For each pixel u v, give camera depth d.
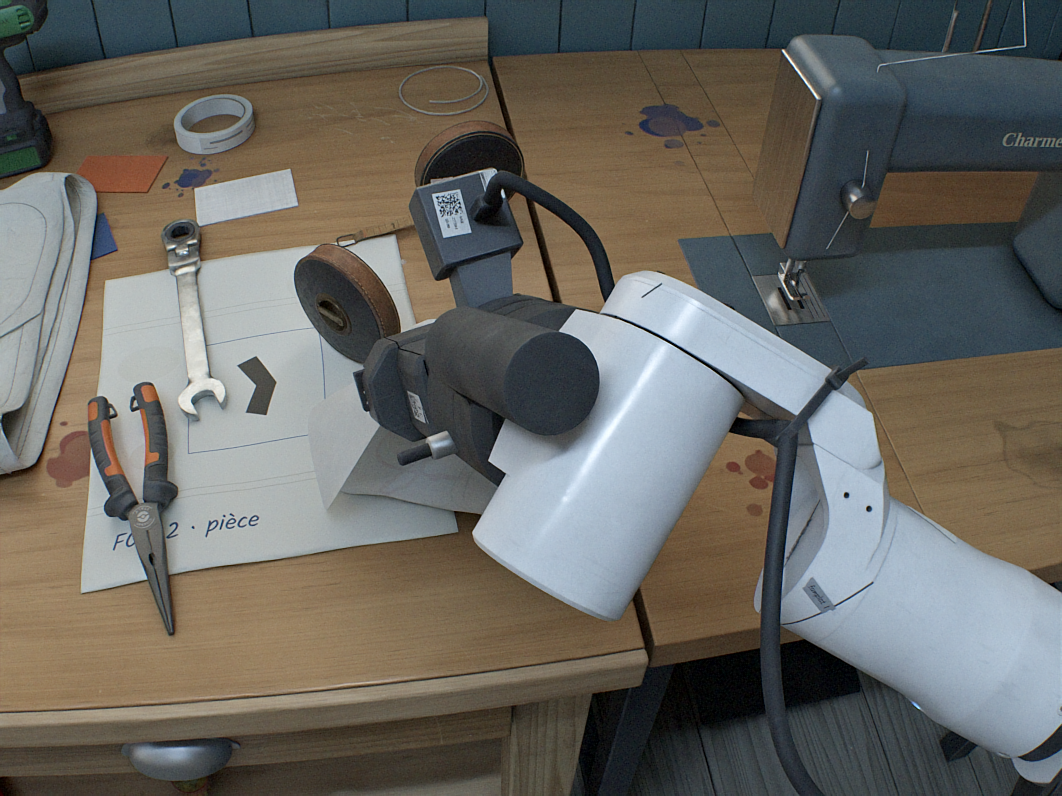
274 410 0.815
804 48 0.739
